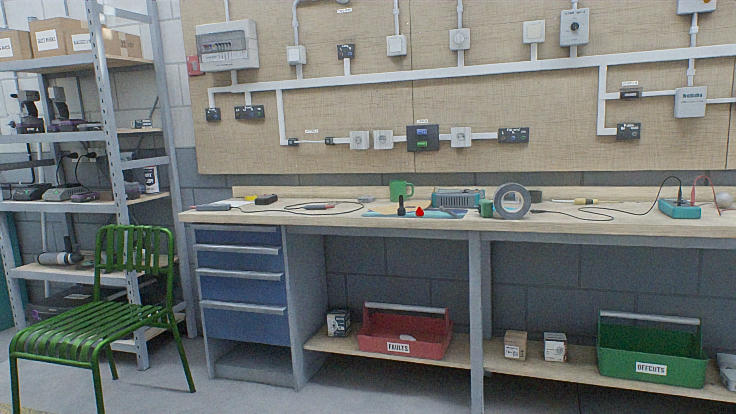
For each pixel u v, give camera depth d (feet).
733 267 6.528
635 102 6.419
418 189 7.661
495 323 7.725
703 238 5.412
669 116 6.325
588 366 6.640
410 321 7.917
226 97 8.389
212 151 8.684
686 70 6.175
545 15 6.571
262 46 7.995
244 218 7.119
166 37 8.711
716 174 6.392
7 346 9.742
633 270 6.928
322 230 6.926
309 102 7.909
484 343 7.428
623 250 6.922
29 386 8.167
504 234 6.106
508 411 6.829
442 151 7.356
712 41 6.035
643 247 6.832
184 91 8.800
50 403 7.623
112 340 6.337
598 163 6.694
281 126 8.092
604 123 6.581
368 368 8.167
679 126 6.310
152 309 7.254
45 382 8.267
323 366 8.306
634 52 6.275
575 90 6.620
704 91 6.003
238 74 8.233
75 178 10.033
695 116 6.082
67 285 10.688
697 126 6.247
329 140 7.782
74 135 7.998
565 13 6.315
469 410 6.893
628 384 6.183
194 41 8.389
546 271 7.320
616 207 6.357
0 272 10.452
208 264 7.650
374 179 7.935
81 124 8.245
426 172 7.498
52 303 9.351
